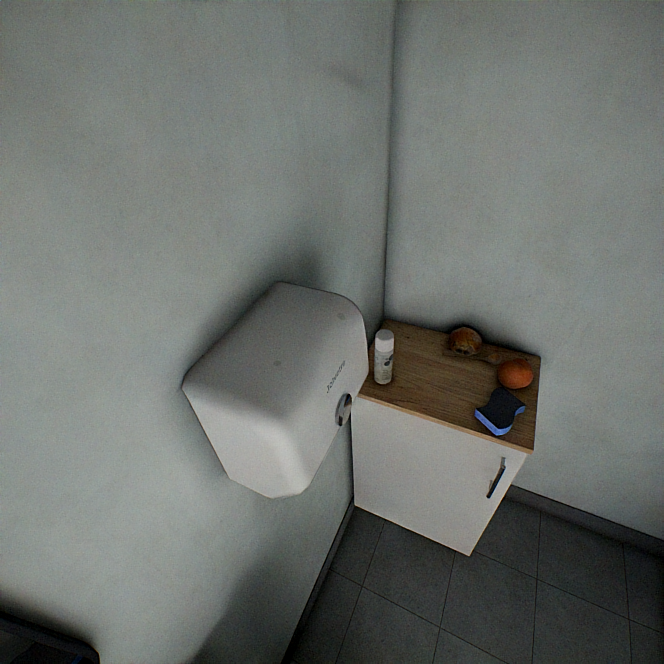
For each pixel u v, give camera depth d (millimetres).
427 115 831
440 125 833
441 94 794
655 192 740
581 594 1352
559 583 1381
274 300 541
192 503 521
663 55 619
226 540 640
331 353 481
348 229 794
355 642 1291
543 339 1060
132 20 287
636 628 1268
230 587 701
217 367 447
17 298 263
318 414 459
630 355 976
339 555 1499
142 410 395
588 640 1255
